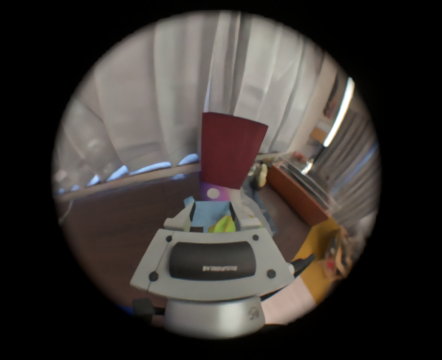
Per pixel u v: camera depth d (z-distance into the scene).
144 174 0.305
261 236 0.062
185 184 0.289
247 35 0.080
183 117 0.254
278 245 0.169
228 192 0.289
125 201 0.197
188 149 0.355
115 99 0.108
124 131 0.171
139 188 0.243
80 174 0.129
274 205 0.267
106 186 0.234
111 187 0.251
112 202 0.180
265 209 0.253
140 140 0.223
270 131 0.406
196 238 0.062
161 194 0.245
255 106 0.291
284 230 0.201
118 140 0.169
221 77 0.181
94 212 0.133
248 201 0.271
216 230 0.186
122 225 0.148
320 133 0.639
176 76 0.151
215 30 0.065
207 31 0.074
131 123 0.174
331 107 0.570
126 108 0.142
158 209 0.209
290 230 0.199
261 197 0.288
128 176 0.260
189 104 0.240
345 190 0.824
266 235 0.062
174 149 0.277
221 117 0.158
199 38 0.094
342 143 0.784
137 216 0.179
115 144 0.169
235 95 0.221
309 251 0.660
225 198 0.270
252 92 0.252
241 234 0.066
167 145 0.241
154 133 0.243
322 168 1.271
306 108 0.385
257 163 0.439
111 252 0.092
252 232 0.067
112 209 0.165
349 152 0.689
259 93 0.251
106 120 0.119
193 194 0.265
